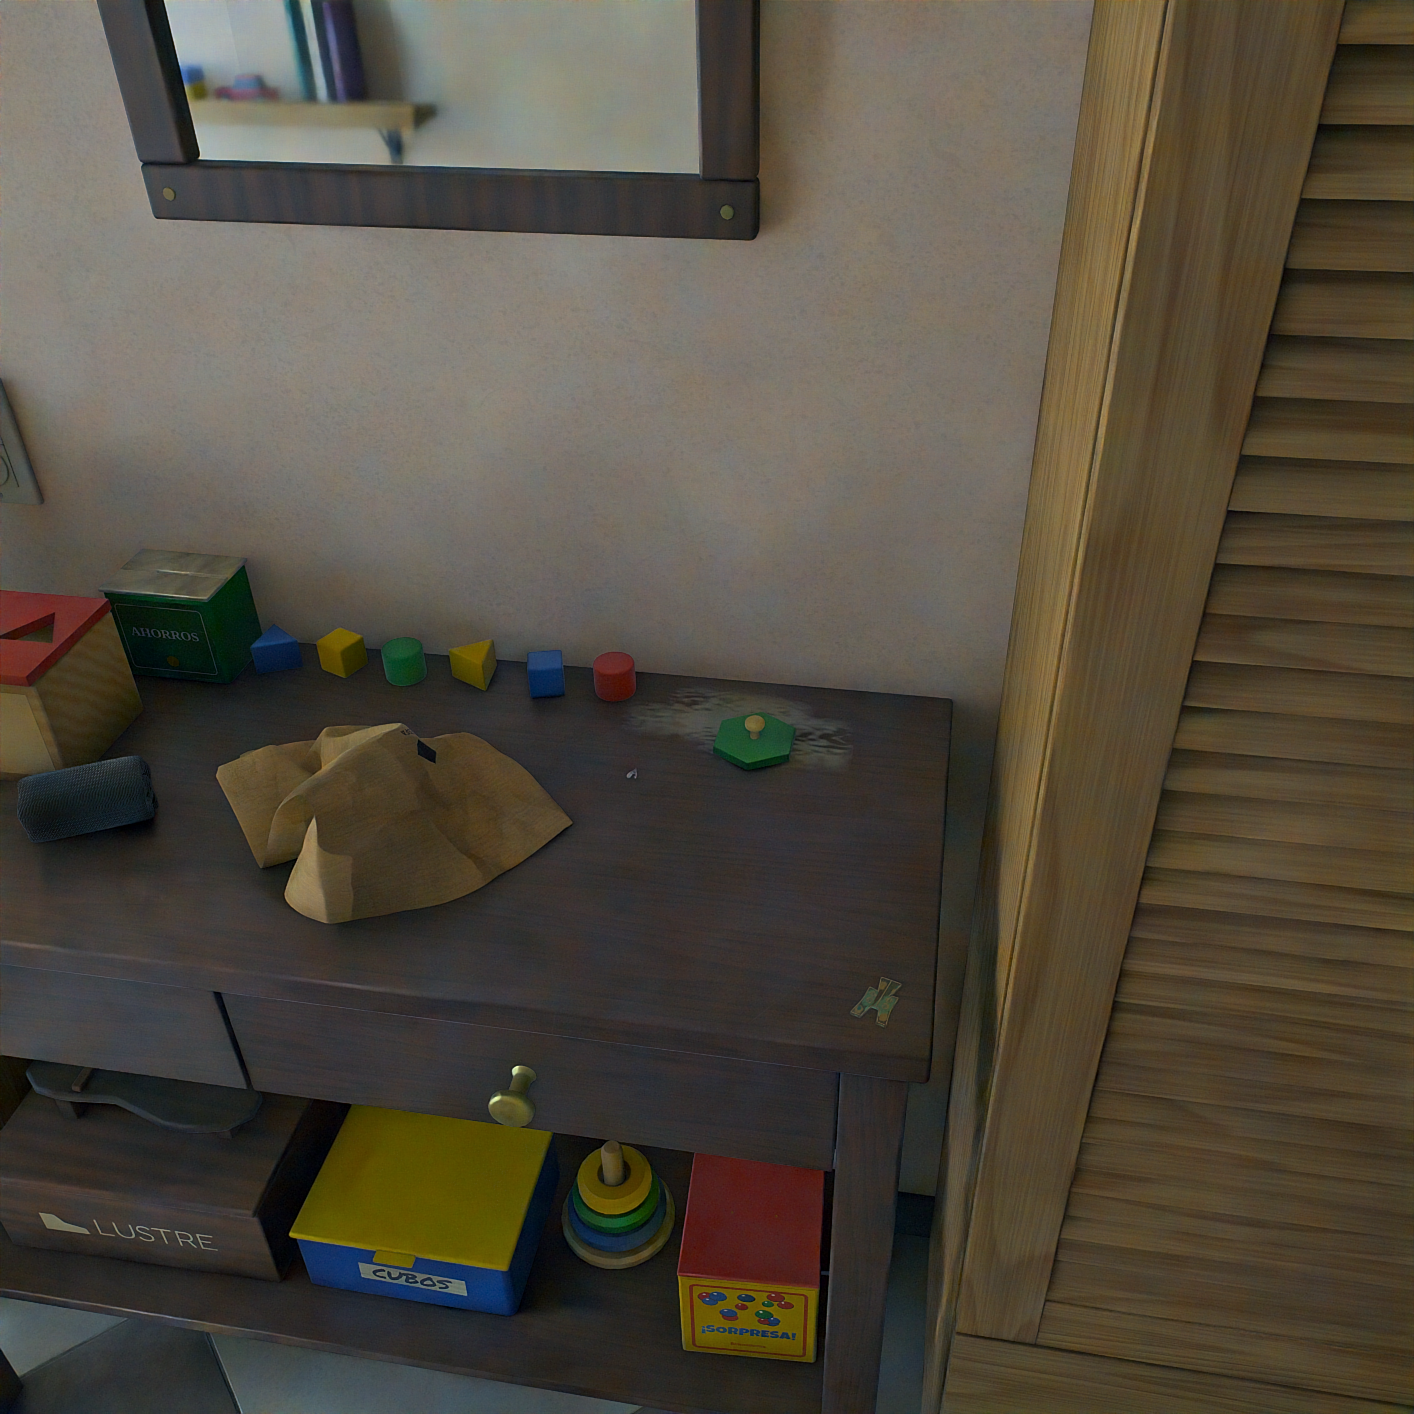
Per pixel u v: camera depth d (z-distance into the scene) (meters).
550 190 0.935
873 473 1.042
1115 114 0.635
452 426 1.083
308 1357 1.501
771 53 0.879
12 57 0.971
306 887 0.913
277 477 1.142
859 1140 0.900
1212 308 0.547
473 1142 1.382
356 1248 1.297
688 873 0.964
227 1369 1.491
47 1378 1.488
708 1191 1.279
